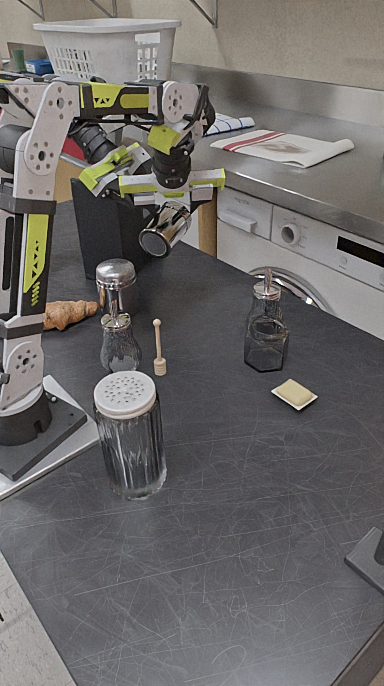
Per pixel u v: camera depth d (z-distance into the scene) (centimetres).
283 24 164.1
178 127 75.8
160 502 63.4
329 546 57.8
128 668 47.8
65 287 110.0
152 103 67.3
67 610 52.5
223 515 61.6
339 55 152.7
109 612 52.3
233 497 63.7
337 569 55.5
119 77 172.5
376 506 62.0
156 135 73.9
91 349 90.8
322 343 90.4
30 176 56.0
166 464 68.4
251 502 63.0
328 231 109.4
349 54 150.0
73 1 258.6
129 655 48.8
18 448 68.1
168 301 103.9
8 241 63.3
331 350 88.6
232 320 97.3
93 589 54.3
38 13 287.4
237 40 182.3
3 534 60.2
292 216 116.2
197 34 197.2
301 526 60.0
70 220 142.0
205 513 61.9
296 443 70.9
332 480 65.5
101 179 87.8
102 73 172.7
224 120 158.3
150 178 84.5
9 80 79.0
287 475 66.3
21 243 63.9
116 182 88.9
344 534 59.0
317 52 158.3
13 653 115.6
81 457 69.9
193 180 84.8
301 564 56.1
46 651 115.8
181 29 203.2
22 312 61.5
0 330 61.7
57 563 56.9
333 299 116.8
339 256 109.7
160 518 61.5
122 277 93.2
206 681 46.8
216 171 85.5
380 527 59.6
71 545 58.8
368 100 148.6
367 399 78.0
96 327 96.6
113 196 90.5
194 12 193.7
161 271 114.9
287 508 62.2
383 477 65.6
